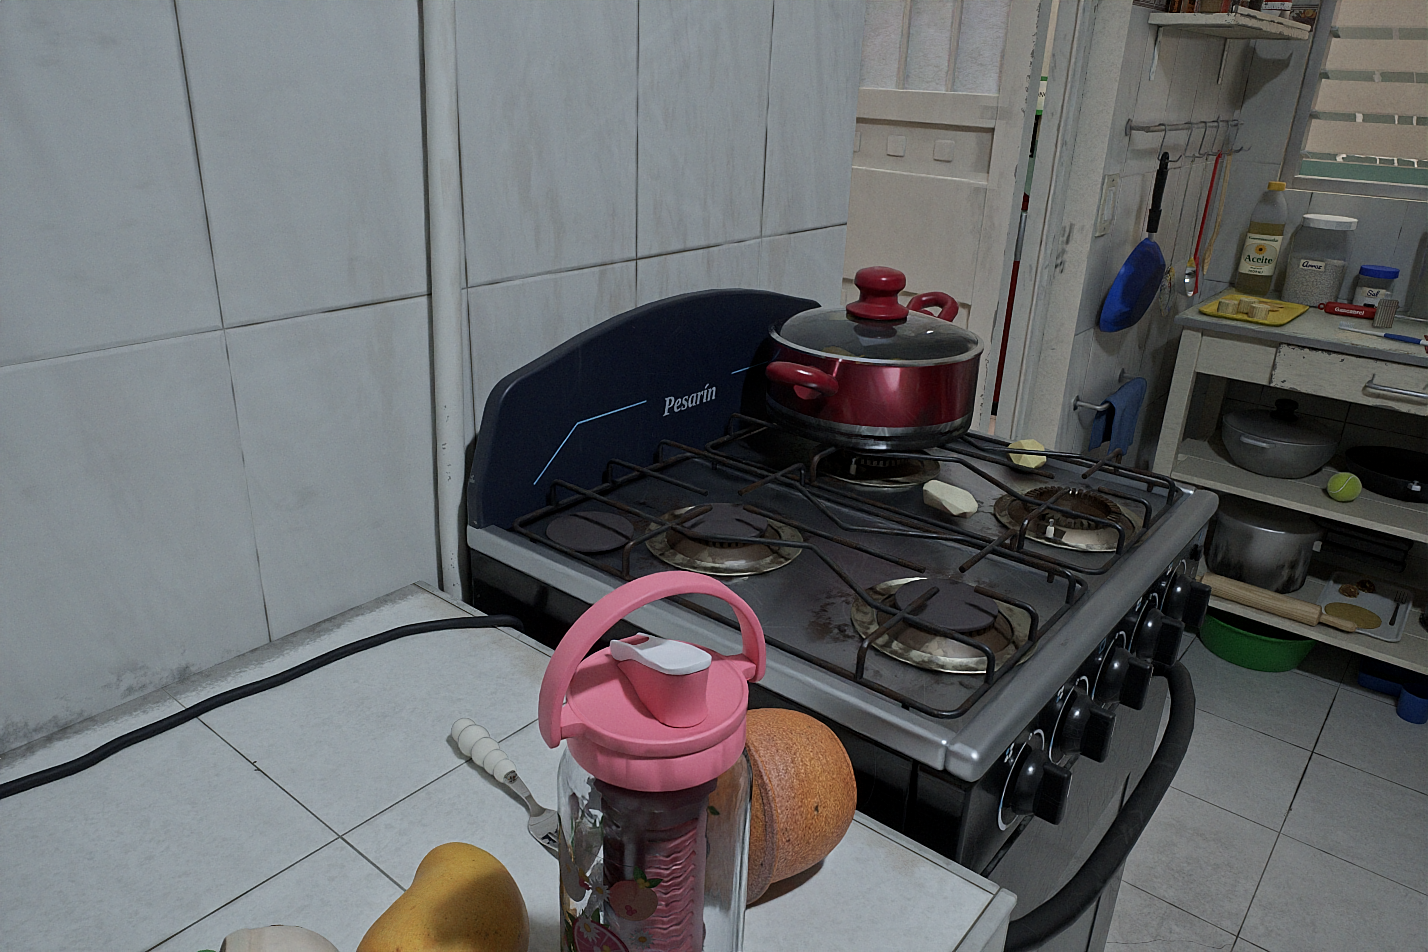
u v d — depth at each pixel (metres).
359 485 0.780
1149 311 2.375
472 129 0.774
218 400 0.674
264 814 0.585
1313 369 2.130
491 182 0.801
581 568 0.752
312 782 0.612
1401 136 3.340
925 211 2.062
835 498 0.887
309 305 0.707
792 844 0.506
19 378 0.579
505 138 0.800
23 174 0.555
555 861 0.558
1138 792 0.807
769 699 0.653
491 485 0.805
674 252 0.995
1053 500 0.837
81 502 0.624
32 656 0.625
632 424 0.920
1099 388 2.226
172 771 0.616
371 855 0.558
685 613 0.696
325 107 0.679
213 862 0.549
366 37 0.688
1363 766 2.137
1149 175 2.103
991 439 1.048
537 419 0.825
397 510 0.814
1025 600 0.756
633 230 0.942
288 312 0.697
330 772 0.621
